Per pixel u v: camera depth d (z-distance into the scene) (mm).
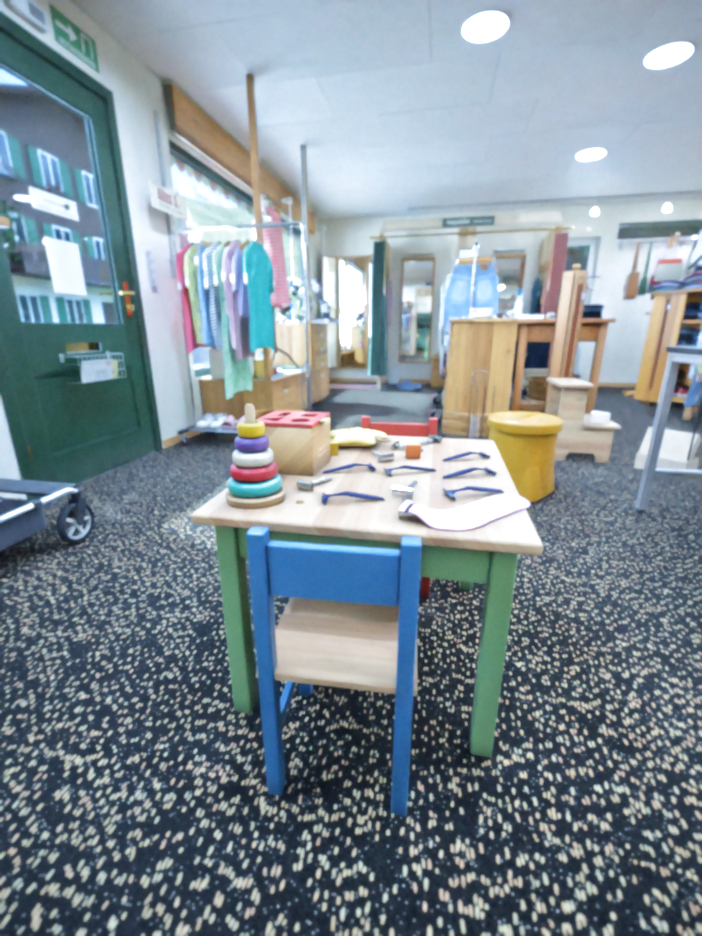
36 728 942
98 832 746
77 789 816
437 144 3966
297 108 3312
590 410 3393
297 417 1050
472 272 3712
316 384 4732
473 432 3123
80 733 930
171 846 725
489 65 2785
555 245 5161
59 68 2167
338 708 988
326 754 881
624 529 1864
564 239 5124
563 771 845
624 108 3336
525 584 1465
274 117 3450
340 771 847
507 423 2092
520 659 1132
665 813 771
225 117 3445
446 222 5375
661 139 3883
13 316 2013
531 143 3952
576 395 2704
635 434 3542
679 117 3482
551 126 3626
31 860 707
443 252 6429
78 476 2438
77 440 2430
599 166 4521
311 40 2535
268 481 839
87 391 2479
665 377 1847
